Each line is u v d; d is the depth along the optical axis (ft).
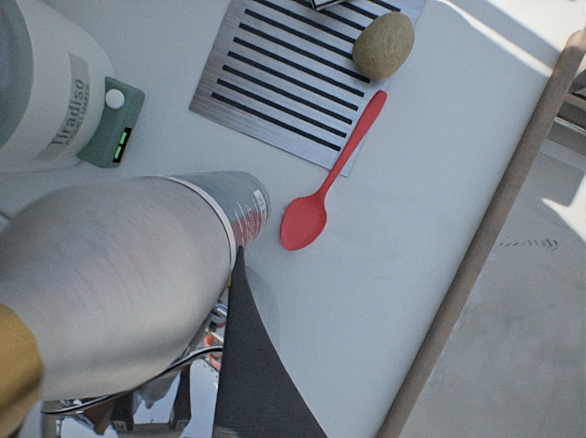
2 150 0.835
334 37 1.178
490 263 4.235
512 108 1.197
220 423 0.411
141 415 0.627
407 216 1.237
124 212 0.363
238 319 0.511
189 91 1.208
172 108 1.214
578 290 4.251
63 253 0.307
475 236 1.218
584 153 4.095
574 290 4.252
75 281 0.297
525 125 1.202
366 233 1.245
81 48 1.002
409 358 1.286
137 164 1.234
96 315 0.300
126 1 1.182
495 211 1.176
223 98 1.201
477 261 1.189
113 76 1.150
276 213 1.243
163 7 1.183
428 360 1.225
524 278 4.246
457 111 1.201
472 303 4.285
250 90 1.198
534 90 1.190
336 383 1.300
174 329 0.372
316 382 1.300
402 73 1.192
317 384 1.301
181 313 0.374
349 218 1.241
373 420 1.311
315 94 1.196
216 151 1.226
